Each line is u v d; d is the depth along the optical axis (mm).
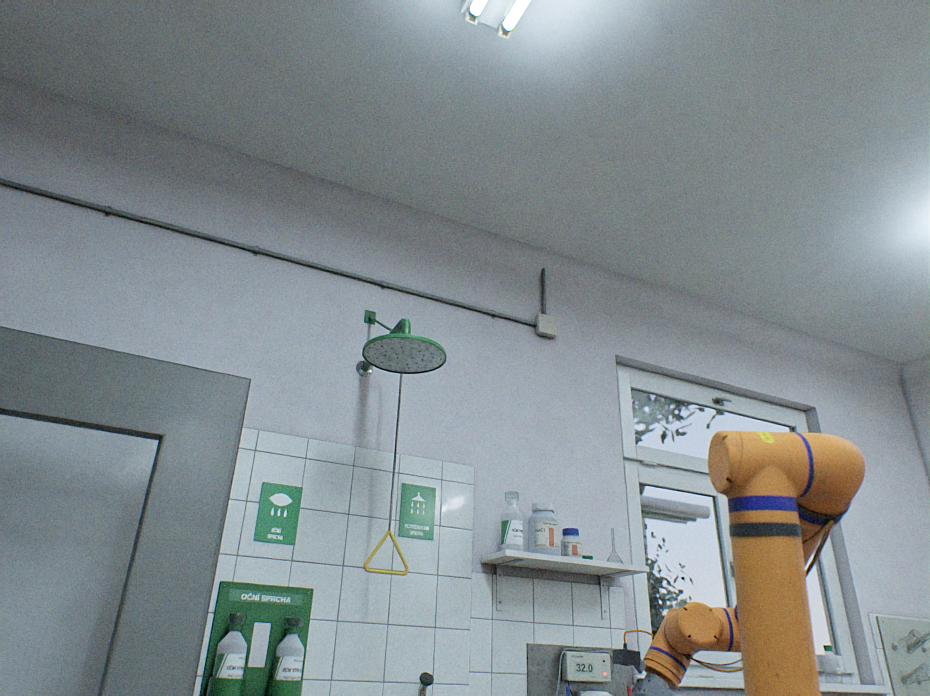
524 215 2560
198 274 2154
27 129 2094
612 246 2722
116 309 1999
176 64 1974
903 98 2005
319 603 1920
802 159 2246
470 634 2076
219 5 1795
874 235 2605
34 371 1516
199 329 2085
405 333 1918
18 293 1898
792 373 3291
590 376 2712
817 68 1918
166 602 1465
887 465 3336
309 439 2094
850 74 1933
